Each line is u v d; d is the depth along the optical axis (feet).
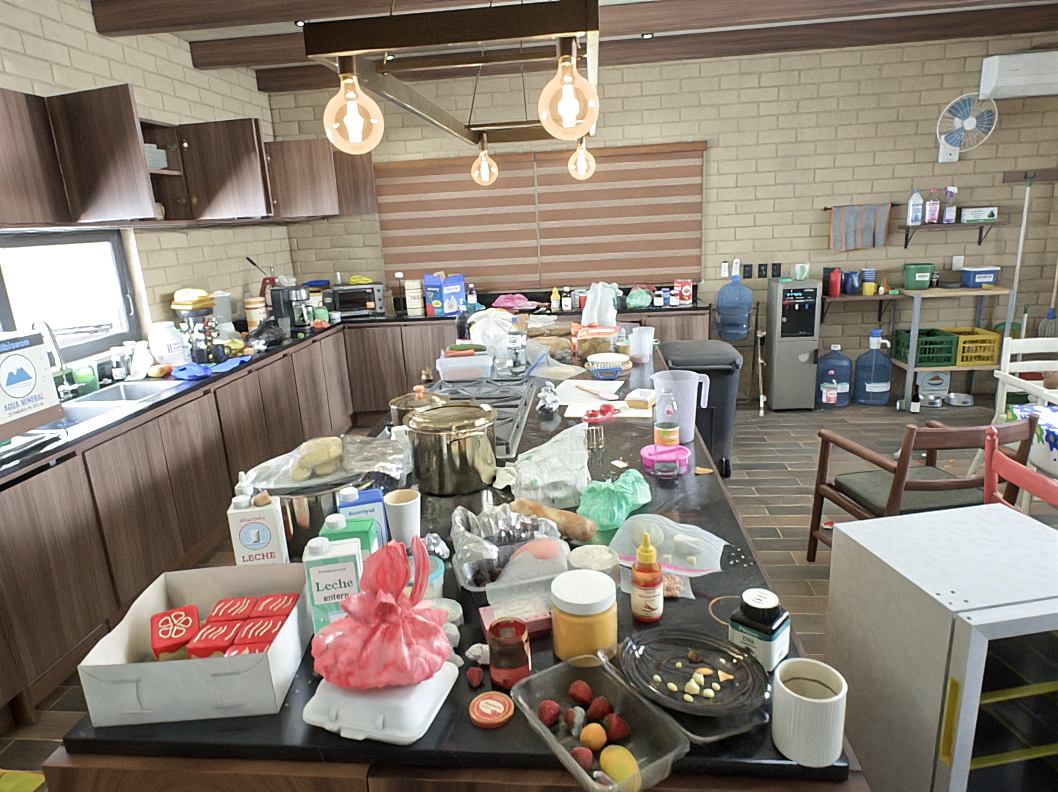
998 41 16.389
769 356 18.232
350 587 3.868
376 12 11.727
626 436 7.478
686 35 16.475
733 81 17.189
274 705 3.490
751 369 19.097
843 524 5.644
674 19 13.738
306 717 3.281
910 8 13.354
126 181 9.268
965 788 4.606
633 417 8.146
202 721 3.477
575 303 17.445
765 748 3.107
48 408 8.446
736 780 3.066
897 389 18.848
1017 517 5.599
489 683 3.642
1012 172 17.065
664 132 17.667
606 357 11.007
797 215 17.895
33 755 7.418
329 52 4.440
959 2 13.178
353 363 18.067
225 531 12.359
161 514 10.264
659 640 3.726
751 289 18.516
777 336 17.452
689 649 3.659
